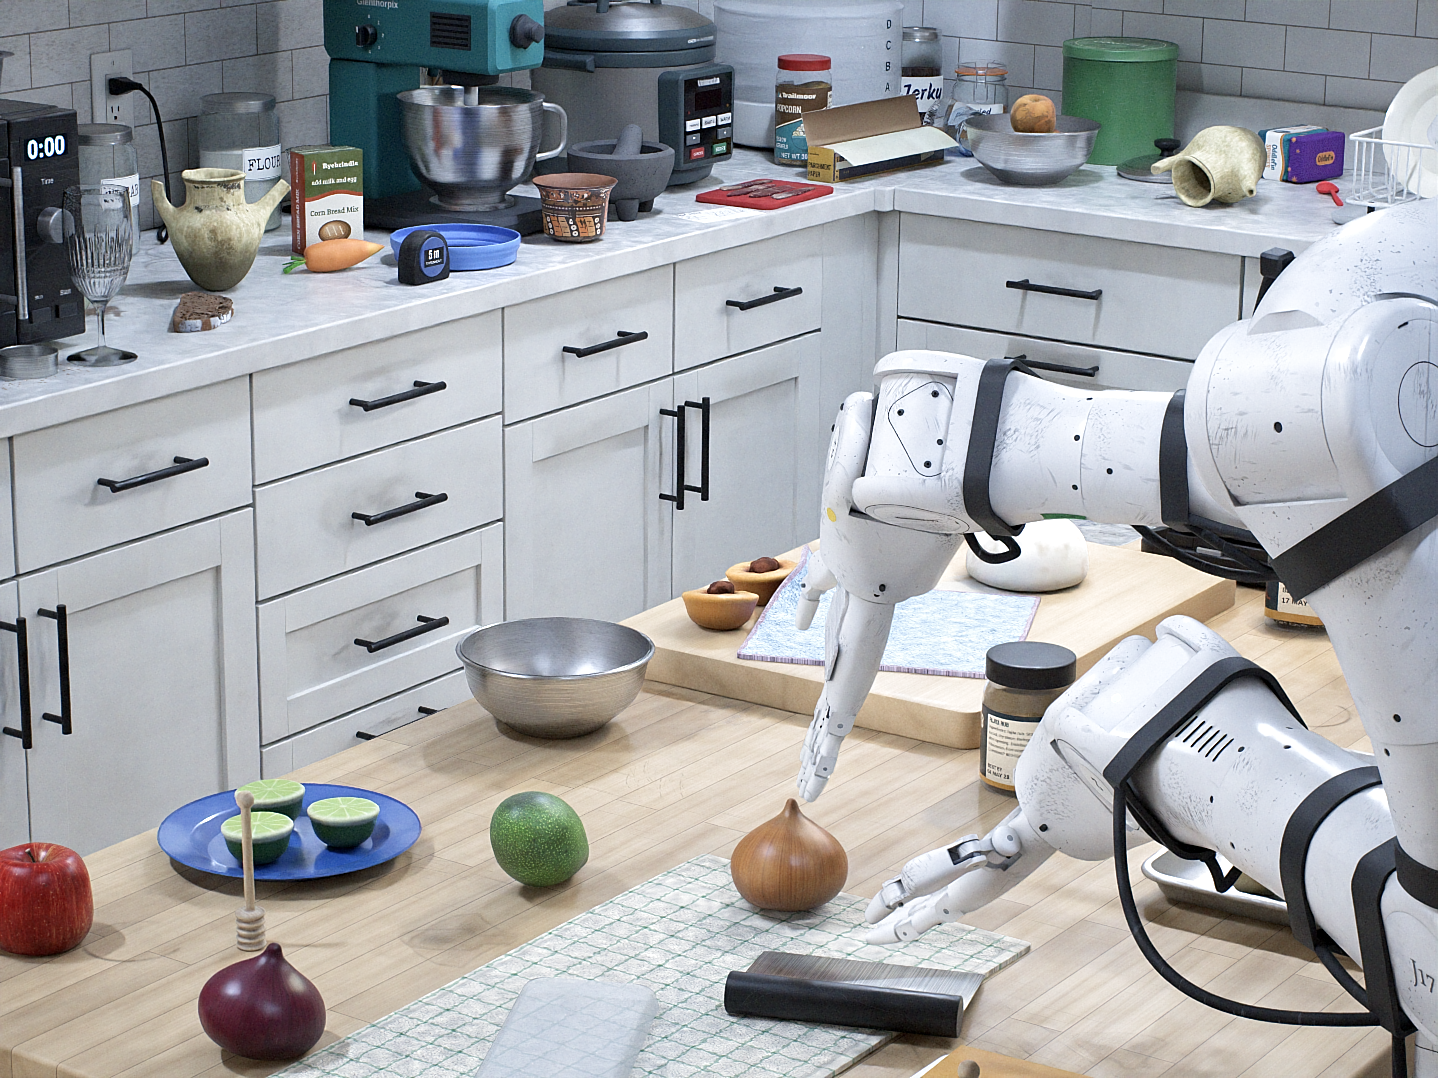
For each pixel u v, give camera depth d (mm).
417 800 2459
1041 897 2288
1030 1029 2073
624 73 4964
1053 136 5075
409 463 4296
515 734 2606
